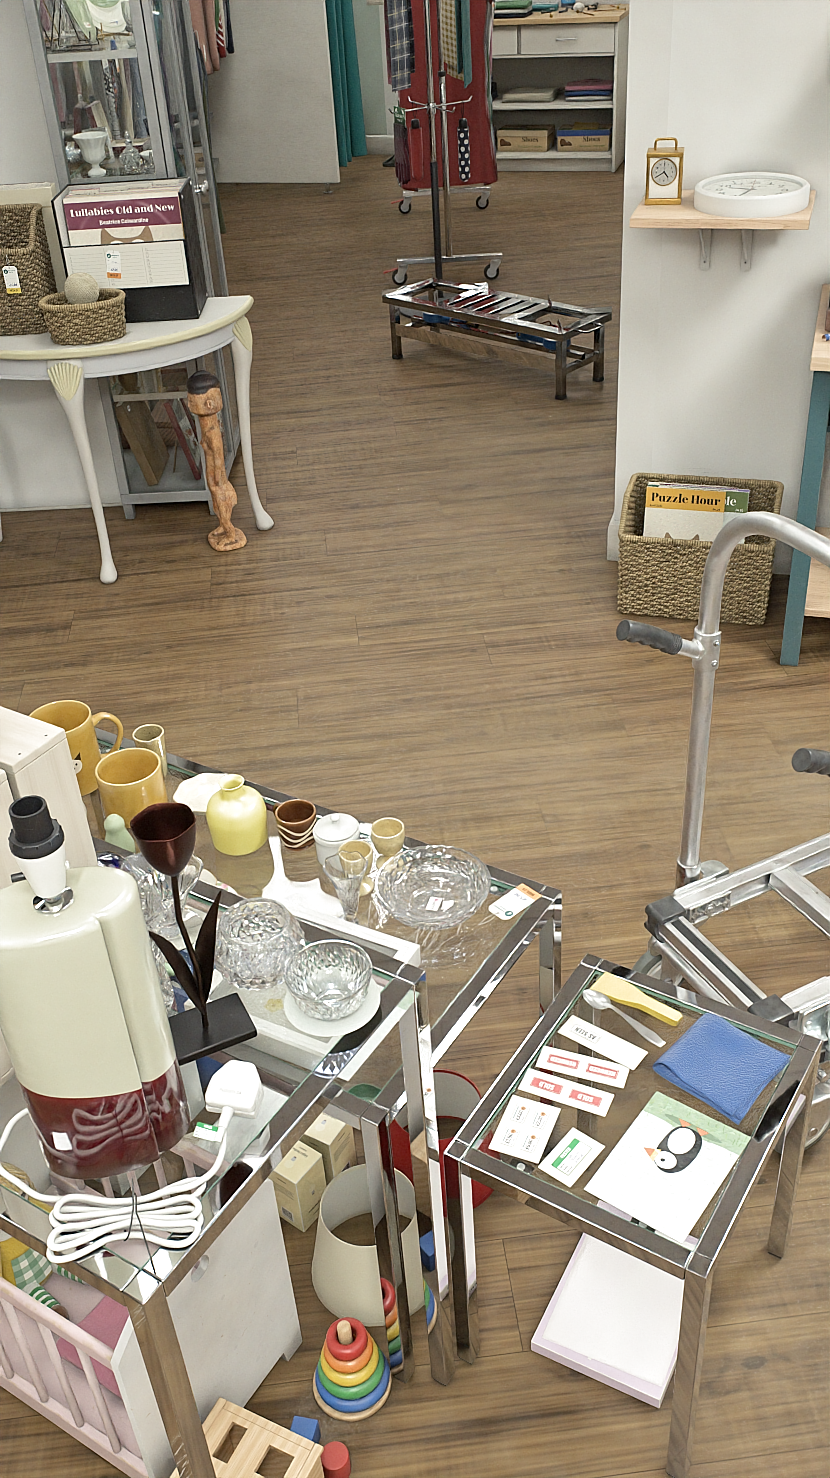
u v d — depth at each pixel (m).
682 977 2.393
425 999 1.426
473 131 6.049
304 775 3.055
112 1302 1.885
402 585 3.801
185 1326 1.604
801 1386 1.804
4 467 4.322
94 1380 1.596
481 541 4.005
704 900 2.213
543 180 8.028
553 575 3.796
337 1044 1.328
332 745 3.150
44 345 3.570
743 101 3.102
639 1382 1.800
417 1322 1.915
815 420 2.960
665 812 2.862
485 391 5.073
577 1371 1.840
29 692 3.434
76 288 3.510
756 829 2.796
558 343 4.833
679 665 3.353
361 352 5.547
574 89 8.018
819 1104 2.041
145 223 3.613
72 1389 1.791
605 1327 1.868
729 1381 1.816
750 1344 1.858
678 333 3.446
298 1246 2.031
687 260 3.338
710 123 3.148
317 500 4.327
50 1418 1.761
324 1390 1.804
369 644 3.534
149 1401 1.578
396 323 5.354
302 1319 1.930
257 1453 1.630
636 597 3.547
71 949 1.056
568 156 8.129
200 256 3.758
